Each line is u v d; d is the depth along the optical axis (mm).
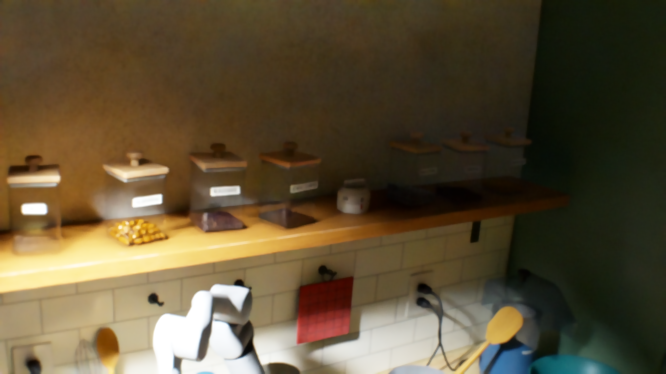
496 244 2053
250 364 1368
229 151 1508
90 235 1292
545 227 1989
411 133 1622
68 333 1393
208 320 1128
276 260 1635
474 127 1895
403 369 1675
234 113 1491
